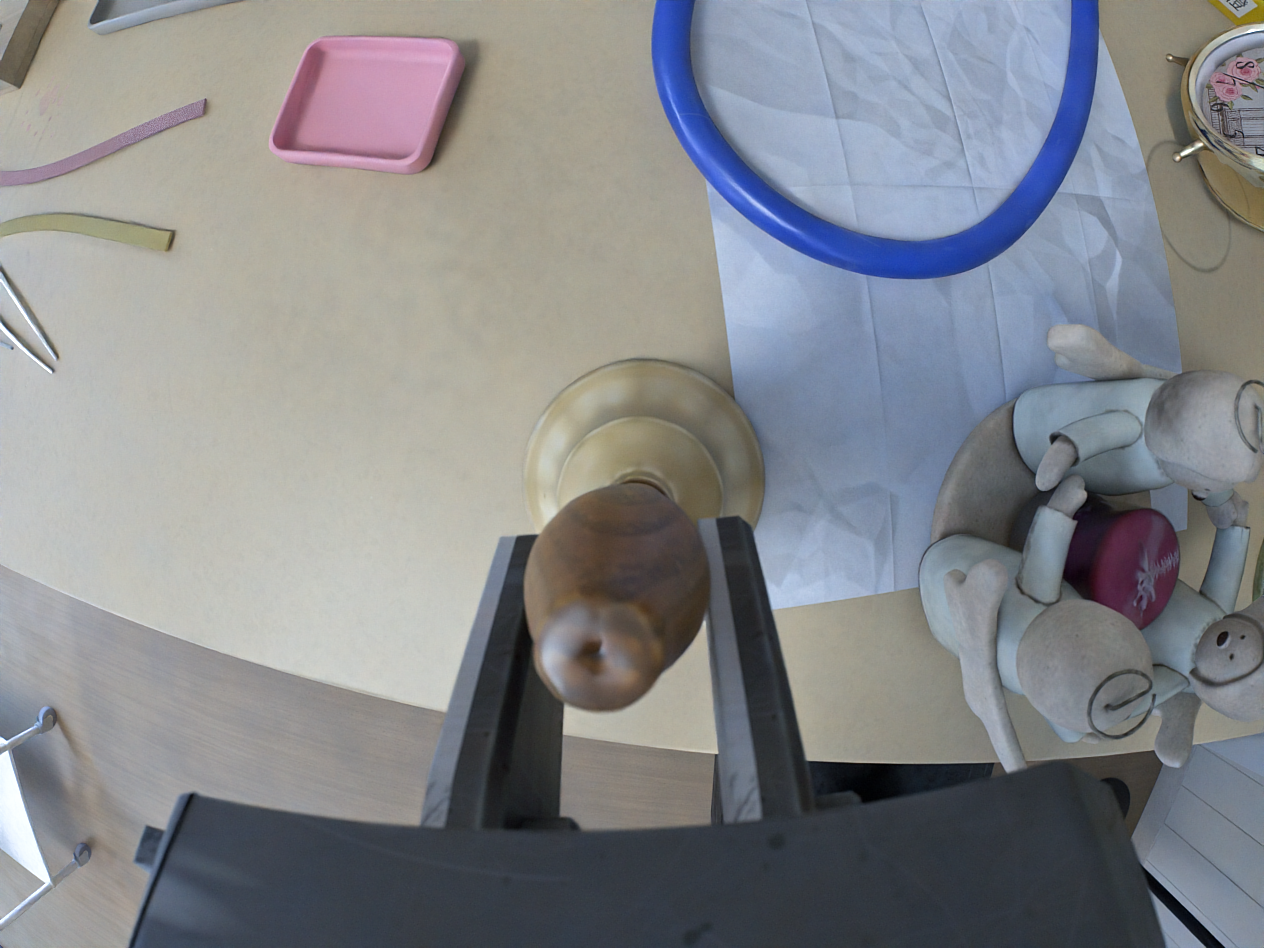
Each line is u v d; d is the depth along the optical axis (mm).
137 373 222
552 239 214
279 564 226
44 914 1186
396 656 227
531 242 214
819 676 223
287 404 221
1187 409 119
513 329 217
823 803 66
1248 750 755
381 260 216
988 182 206
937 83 203
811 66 204
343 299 217
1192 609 149
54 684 1082
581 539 73
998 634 152
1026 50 199
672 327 215
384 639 227
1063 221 206
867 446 215
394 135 209
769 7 202
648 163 211
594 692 61
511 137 211
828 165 208
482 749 70
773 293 212
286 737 1061
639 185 211
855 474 216
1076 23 187
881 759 226
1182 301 207
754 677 75
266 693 1054
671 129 209
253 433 222
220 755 1072
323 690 1049
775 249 211
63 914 1174
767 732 67
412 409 220
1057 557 145
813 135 207
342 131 209
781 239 202
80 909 1162
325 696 1050
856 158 207
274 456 223
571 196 212
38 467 227
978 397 213
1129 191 203
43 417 225
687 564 76
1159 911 843
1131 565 152
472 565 223
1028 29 198
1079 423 149
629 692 61
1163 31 194
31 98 211
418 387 219
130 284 219
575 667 61
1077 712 117
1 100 211
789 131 207
